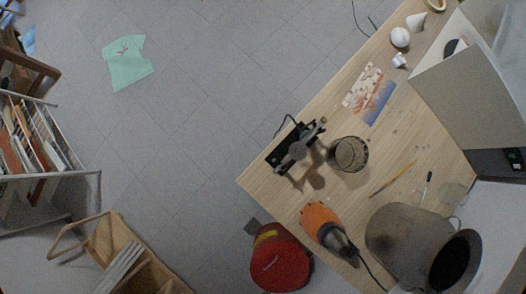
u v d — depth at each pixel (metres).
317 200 0.638
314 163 0.643
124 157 1.490
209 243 1.465
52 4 1.557
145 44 1.527
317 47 1.526
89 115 1.503
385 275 0.626
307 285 1.140
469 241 0.352
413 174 0.641
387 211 0.579
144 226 1.468
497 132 0.444
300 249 1.091
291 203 0.638
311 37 1.530
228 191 1.482
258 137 1.498
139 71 1.514
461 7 0.653
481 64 0.371
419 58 0.659
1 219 0.815
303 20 1.536
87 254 1.349
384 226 0.538
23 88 1.296
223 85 1.513
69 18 1.546
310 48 1.526
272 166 0.638
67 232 1.328
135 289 1.352
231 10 1.539
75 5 1.552
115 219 1.412
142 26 1.535
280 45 1.526
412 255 0.406
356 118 0.649
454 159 0.643
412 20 0.639
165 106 1.506
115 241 1.404
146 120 1.502
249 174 0.641
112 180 1.482
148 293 1.387
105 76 1.517
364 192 0.639
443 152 0.644
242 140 1.497
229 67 1.518
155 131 1.498
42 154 1.069
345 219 0.635
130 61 1.503
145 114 1.504
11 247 0.794
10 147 0.831
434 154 0.644
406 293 0.600
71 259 1.181
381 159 0.643
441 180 0.640
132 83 1.514
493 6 0.516
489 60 0.344
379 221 0.573
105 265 1.371
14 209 0.991
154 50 1.525
